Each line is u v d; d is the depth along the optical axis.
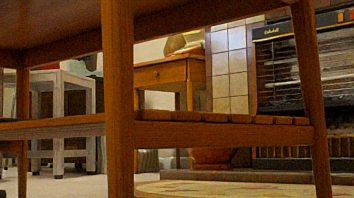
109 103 0.508
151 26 1.055
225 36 2.405
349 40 1.882
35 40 1.284
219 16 0.930
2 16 1.048
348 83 1.907
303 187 1.556
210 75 2.455
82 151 2.719
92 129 0.762
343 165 1.762
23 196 1.410
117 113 0.504
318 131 0.788
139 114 0.539
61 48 1.281
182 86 2.819
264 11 0.863
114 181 0.496
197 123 0.596
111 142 0.502
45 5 0.977
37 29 1.169
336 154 1.799
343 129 1.832
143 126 0.535
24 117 1.413
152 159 3.008
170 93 3.247
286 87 2.104
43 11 1.019
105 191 1.698
